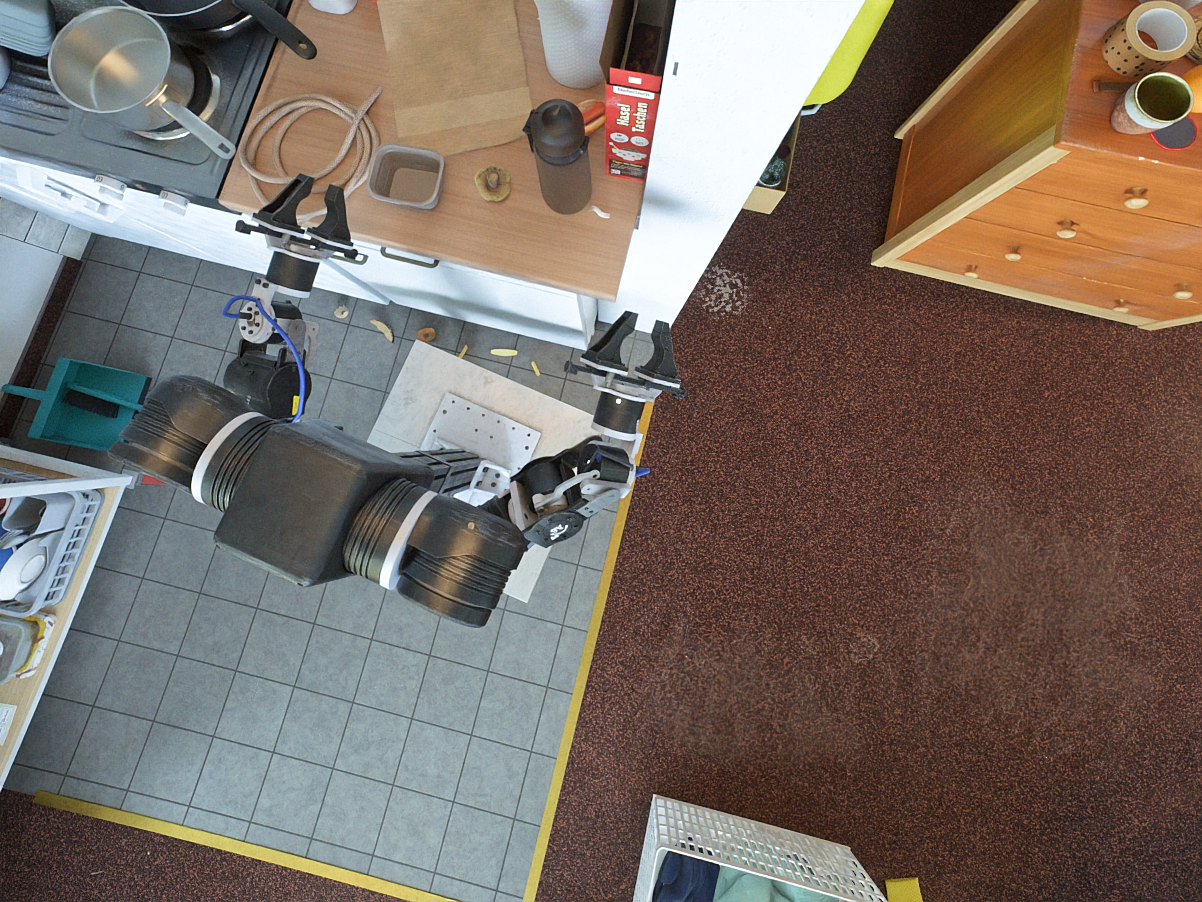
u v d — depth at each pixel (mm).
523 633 1696
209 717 1661
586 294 957
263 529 545
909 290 1856
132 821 1620
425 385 1336
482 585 571
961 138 1520
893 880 1595
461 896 1592
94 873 1604
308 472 553
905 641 1692
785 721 1659
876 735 1653
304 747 1649
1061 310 1845
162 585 1717
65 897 1596
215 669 1681
